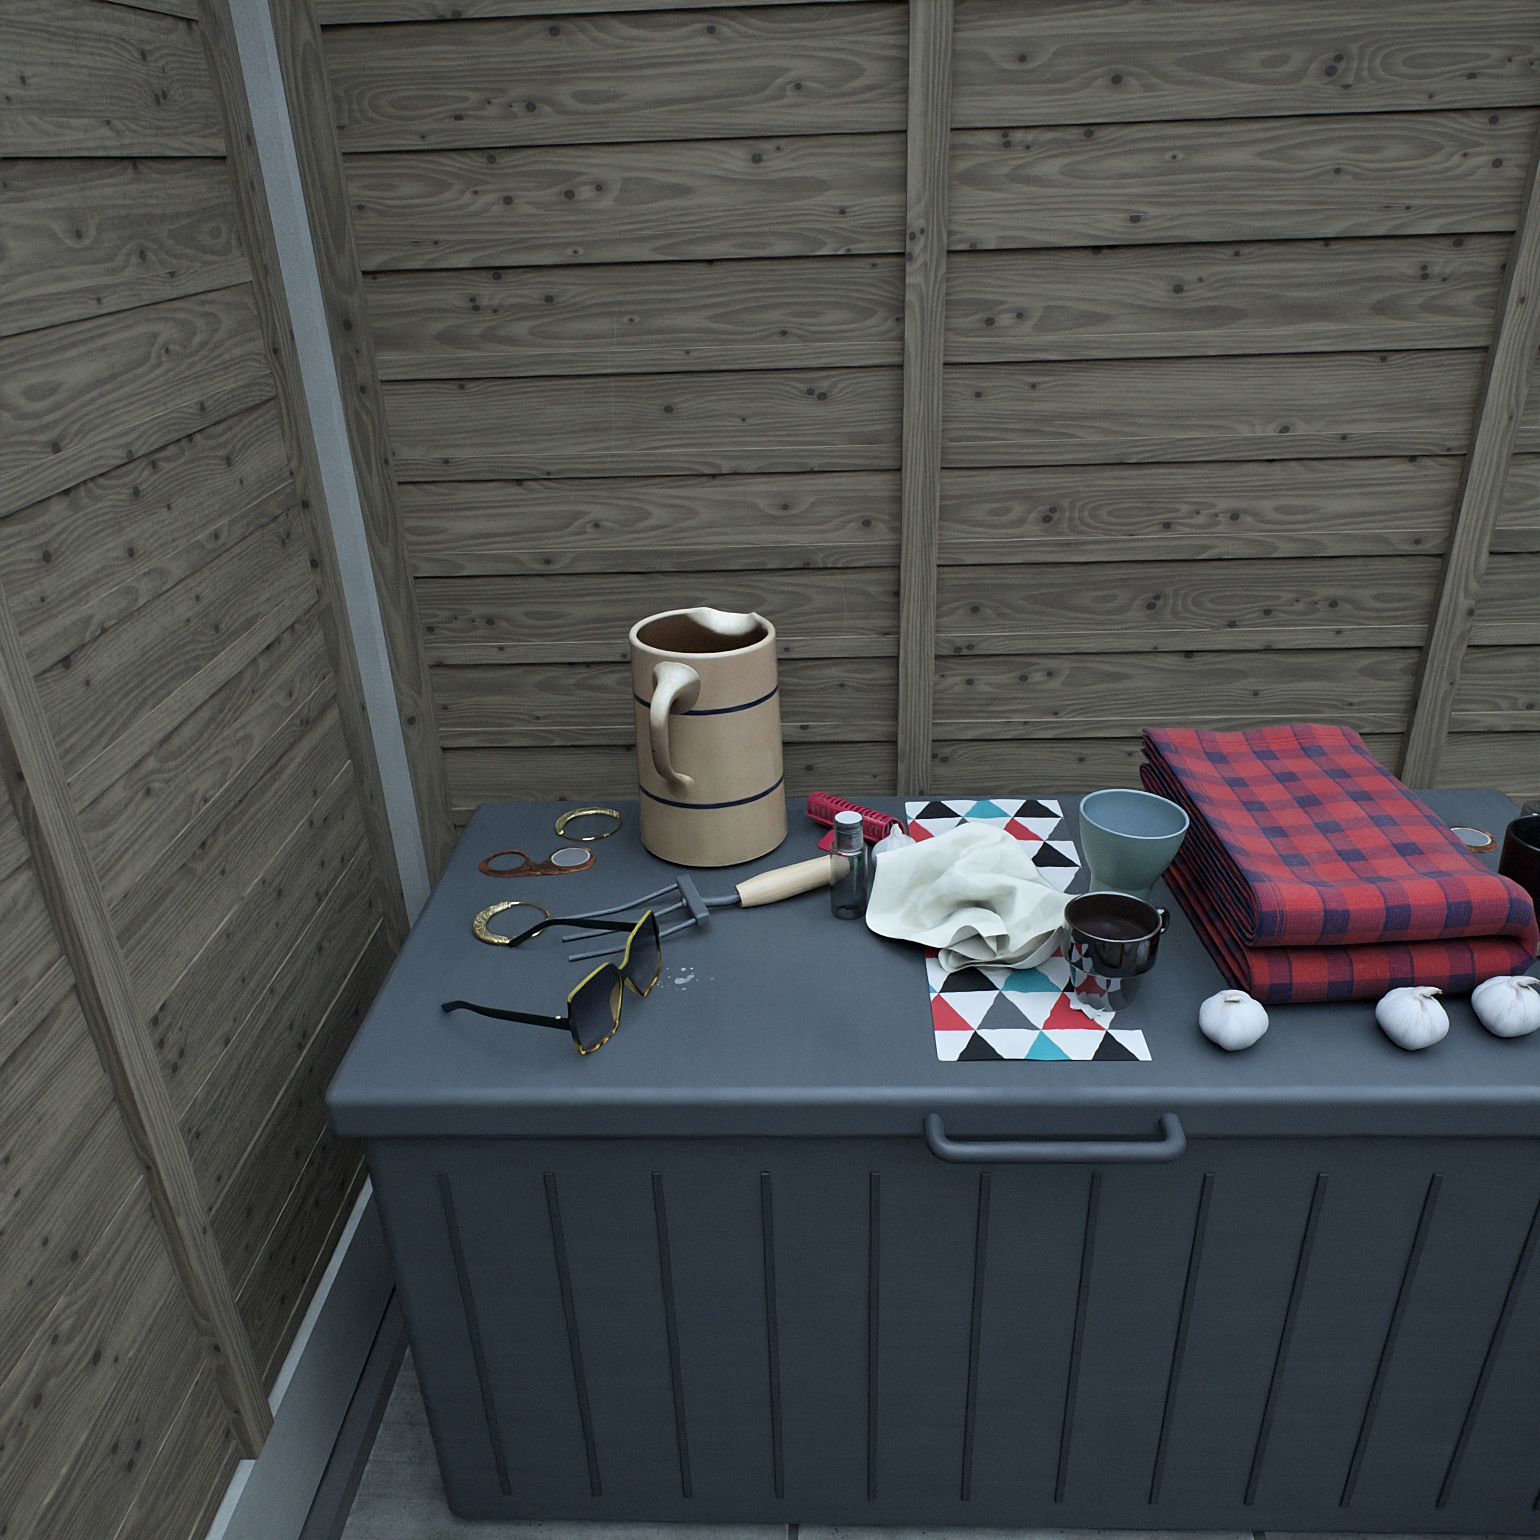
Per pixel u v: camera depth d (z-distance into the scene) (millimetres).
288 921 1281
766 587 1425
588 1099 976
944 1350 1110
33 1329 866
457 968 1132
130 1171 988
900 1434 1165
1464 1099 943
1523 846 1052
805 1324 1102
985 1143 936
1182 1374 1113
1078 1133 971
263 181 1209
